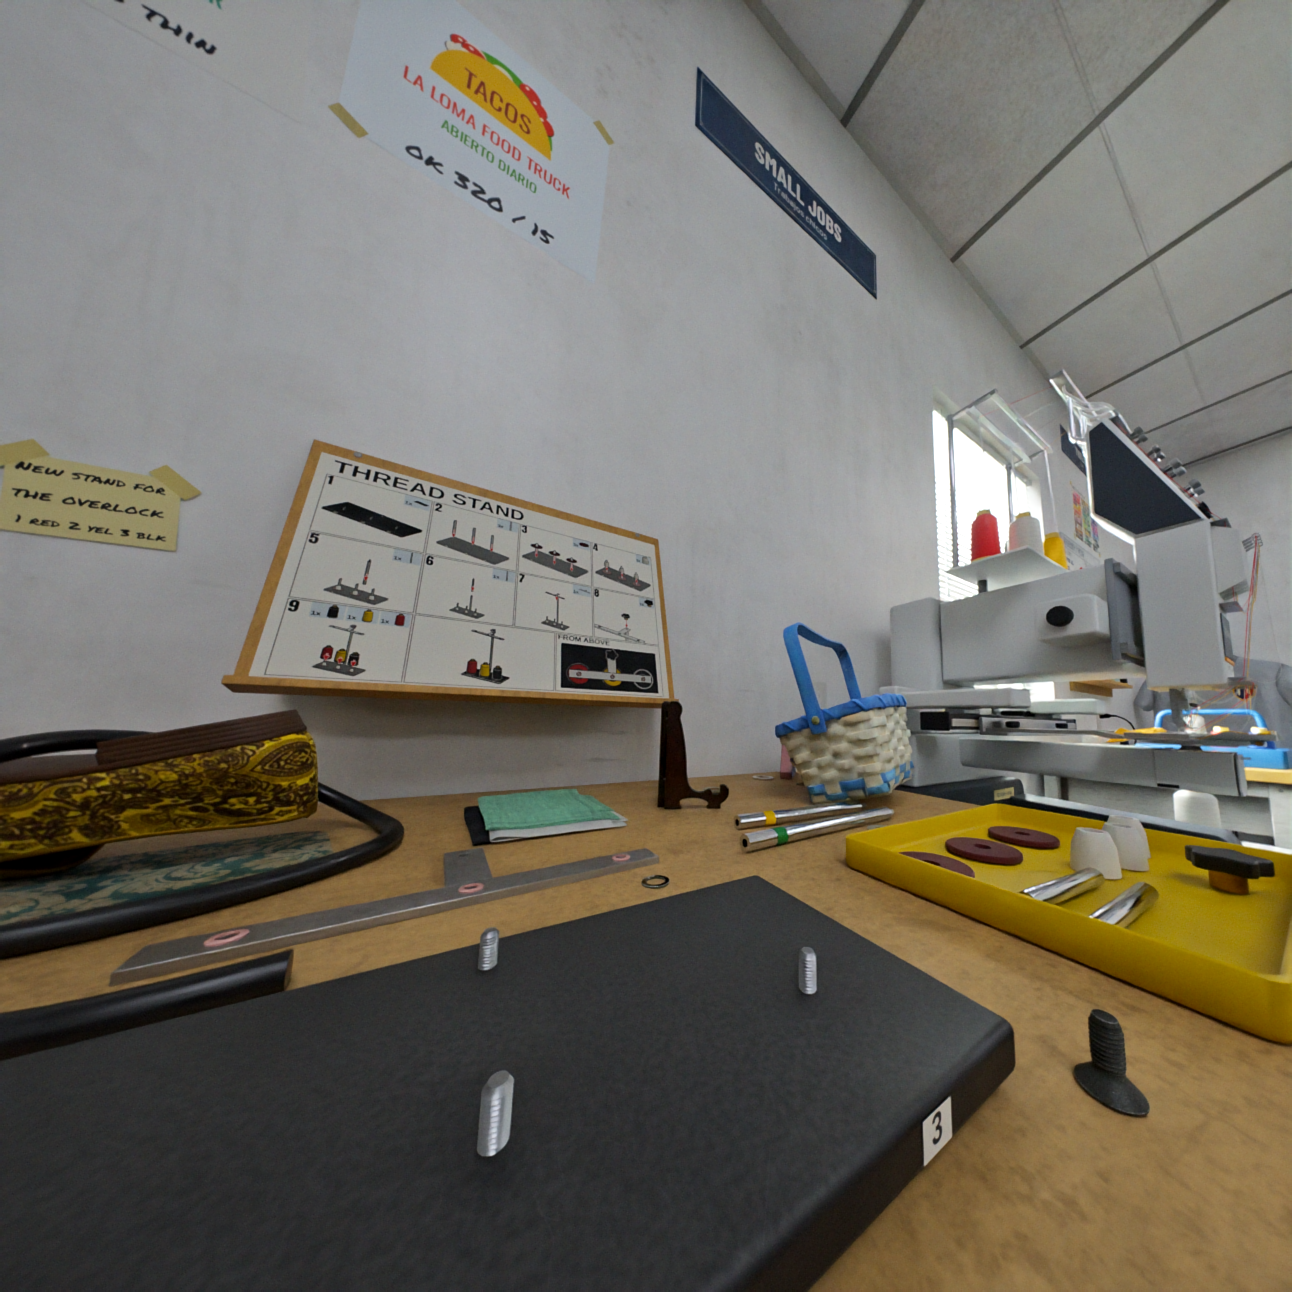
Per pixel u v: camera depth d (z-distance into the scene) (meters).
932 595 1.202
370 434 0.494
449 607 0.465
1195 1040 0.132
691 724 0.712
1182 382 1.947
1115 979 0.163
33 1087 0.089
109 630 0.375
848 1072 0.098
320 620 0.396
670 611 0.706
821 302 1.015
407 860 0.276
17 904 0.198
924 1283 0.073
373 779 0.470
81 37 0.394
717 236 0.837
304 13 0.490
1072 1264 0.076
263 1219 0.067
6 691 0.344
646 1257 0.064
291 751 0.271
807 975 0.126
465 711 0.526
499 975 0.131
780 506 0.877
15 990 0.142
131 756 0.229
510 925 0.194
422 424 0.525
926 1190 0.088
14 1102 0.086
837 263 1.066
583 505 0.635
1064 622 0.590
